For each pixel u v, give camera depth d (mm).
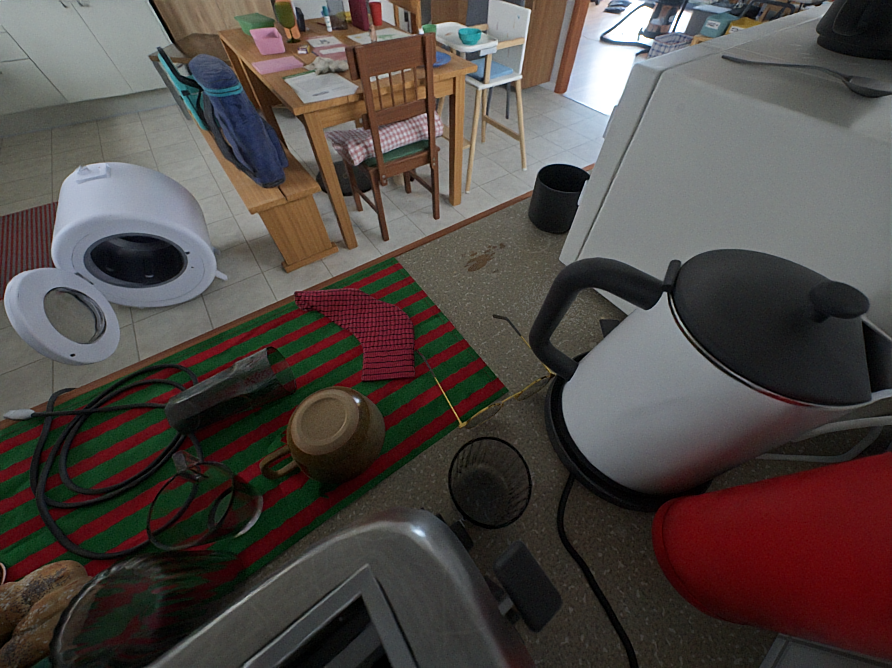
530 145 2618
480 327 452
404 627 131
